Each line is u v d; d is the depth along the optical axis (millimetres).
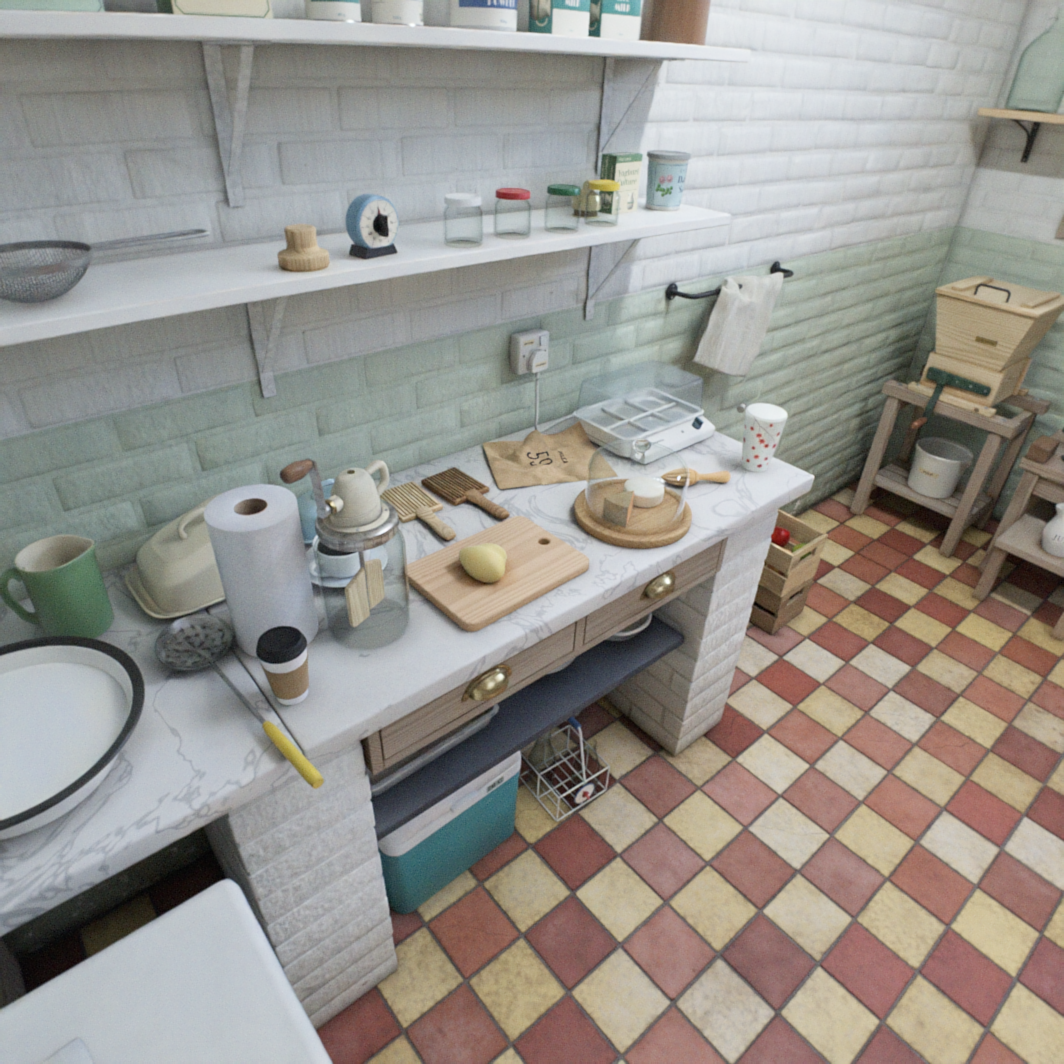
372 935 1363
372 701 1000
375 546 996
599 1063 1368
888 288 2683
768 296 2016
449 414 1571
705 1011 1451
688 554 1369
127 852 810
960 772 1975
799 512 3100
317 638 1103
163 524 1260
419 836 1465
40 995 677
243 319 1186
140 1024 662
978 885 1696
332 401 1370
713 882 1688
